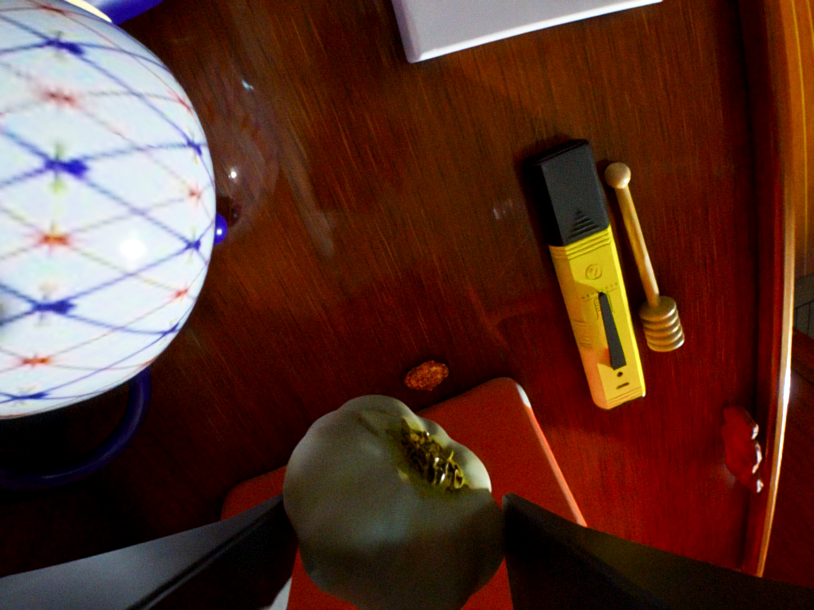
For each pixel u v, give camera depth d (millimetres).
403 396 277
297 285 242
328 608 189
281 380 265
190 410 268
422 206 230
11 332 101
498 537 91
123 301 121
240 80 199
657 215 243
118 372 139
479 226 237
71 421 265
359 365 265
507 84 209
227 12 187
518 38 202
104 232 111
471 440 241
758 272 259
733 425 298
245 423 275
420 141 217
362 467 83
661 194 238
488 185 228
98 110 108
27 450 169
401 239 236
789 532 729
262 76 199
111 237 112
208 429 275
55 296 105
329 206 226
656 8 200
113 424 268
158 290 131
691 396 299
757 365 289
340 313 250
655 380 290
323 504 79
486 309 257
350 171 220
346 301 248
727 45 208
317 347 258
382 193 225
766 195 230
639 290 261
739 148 231
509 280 251
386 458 87
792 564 681
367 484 81
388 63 202
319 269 239
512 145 221
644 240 248
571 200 215
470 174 225
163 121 127
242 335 251
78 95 105
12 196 93
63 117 101
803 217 1254
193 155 137
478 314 258
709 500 348
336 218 229
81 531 267
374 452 86
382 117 211
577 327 250
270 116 207
